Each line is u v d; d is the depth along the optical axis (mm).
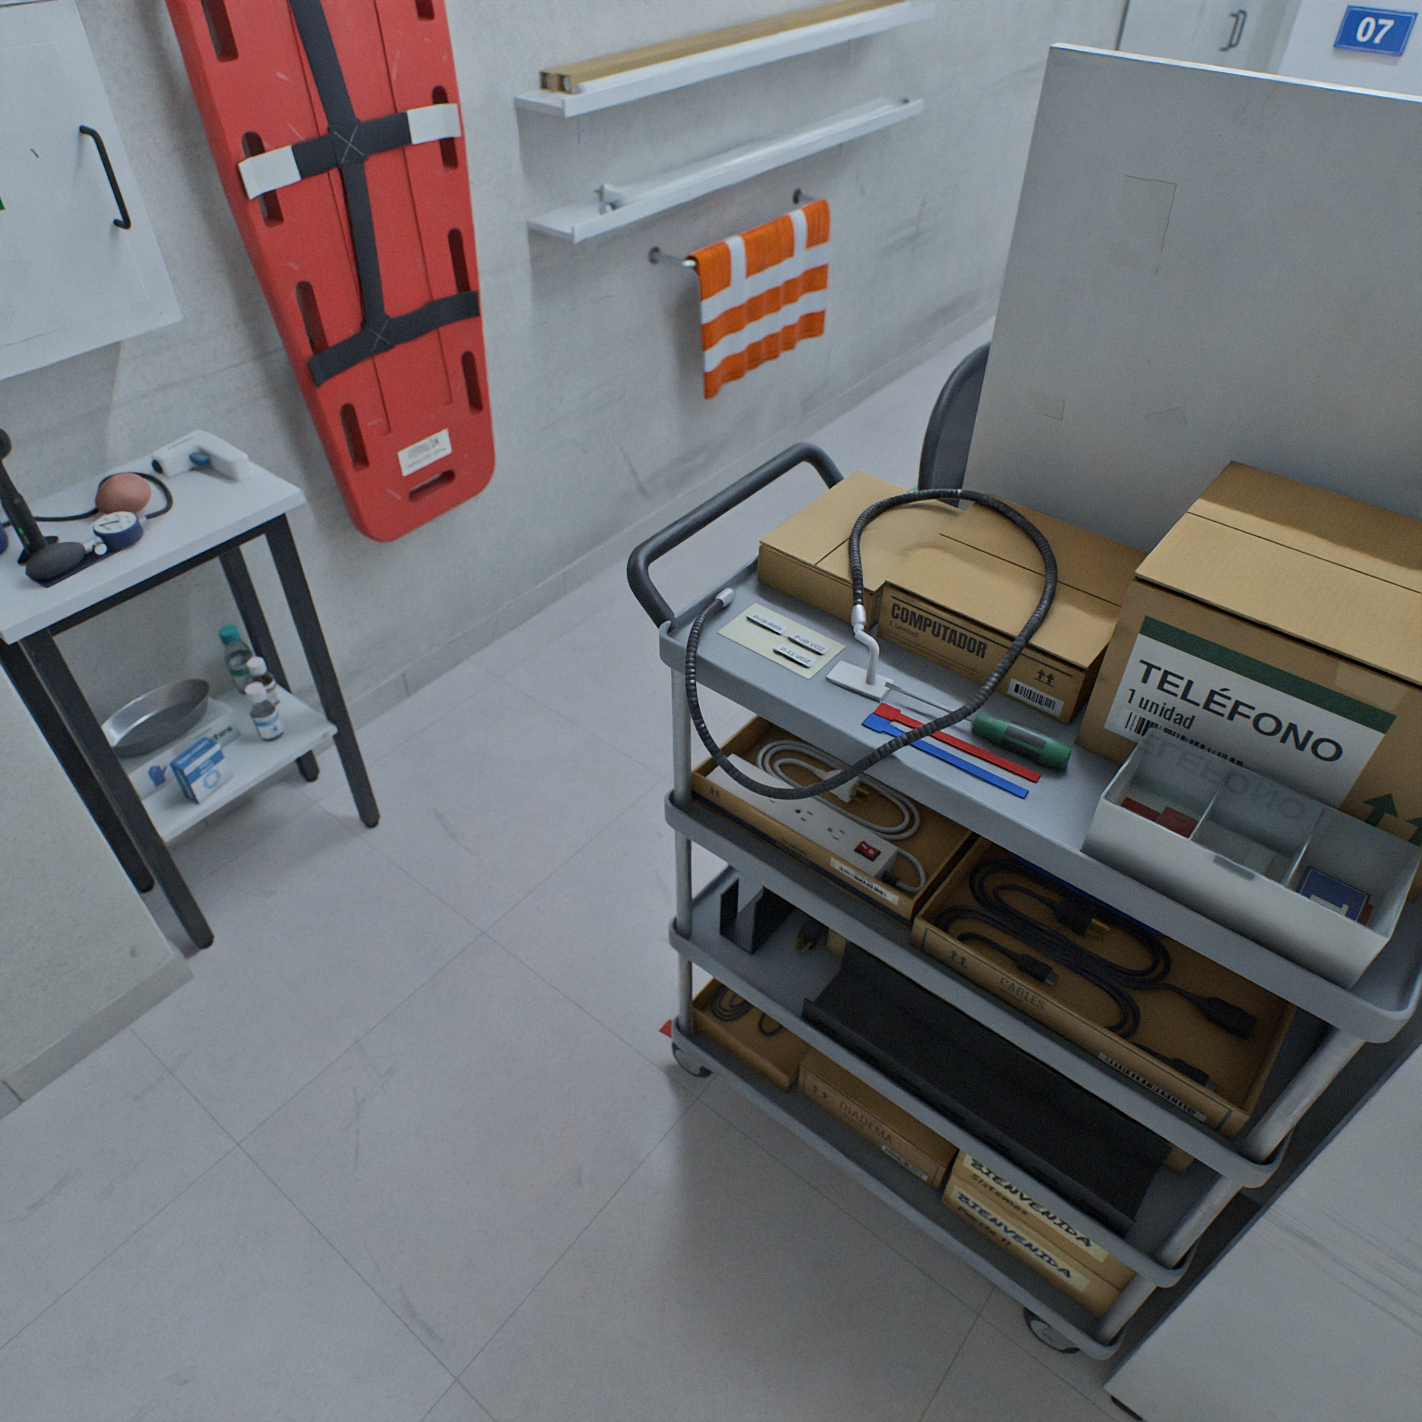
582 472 2577
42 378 1529
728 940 1441
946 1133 1246
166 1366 1422
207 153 1573
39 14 1211
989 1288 1506
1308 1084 855
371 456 1929
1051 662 981
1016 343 1100
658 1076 1741
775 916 1428
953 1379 1422
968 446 1708
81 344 1400
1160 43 3824
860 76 2766
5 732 1410
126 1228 1553
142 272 1421
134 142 1489
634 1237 1552
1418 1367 983
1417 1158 849
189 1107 1692
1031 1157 1187
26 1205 1576
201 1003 1831
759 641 1097
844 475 3195
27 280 1317
